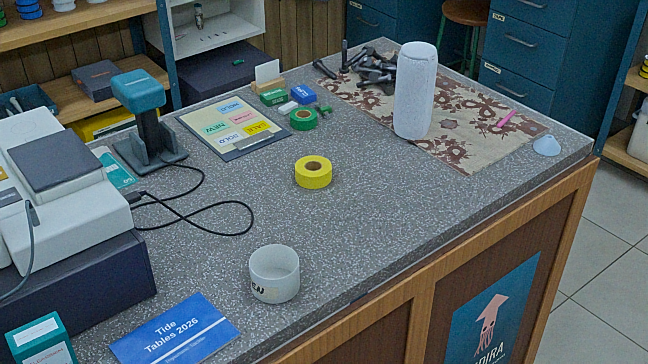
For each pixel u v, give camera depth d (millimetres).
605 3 2273
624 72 2387
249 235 993
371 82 1354
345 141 1204
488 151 1175
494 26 2451
